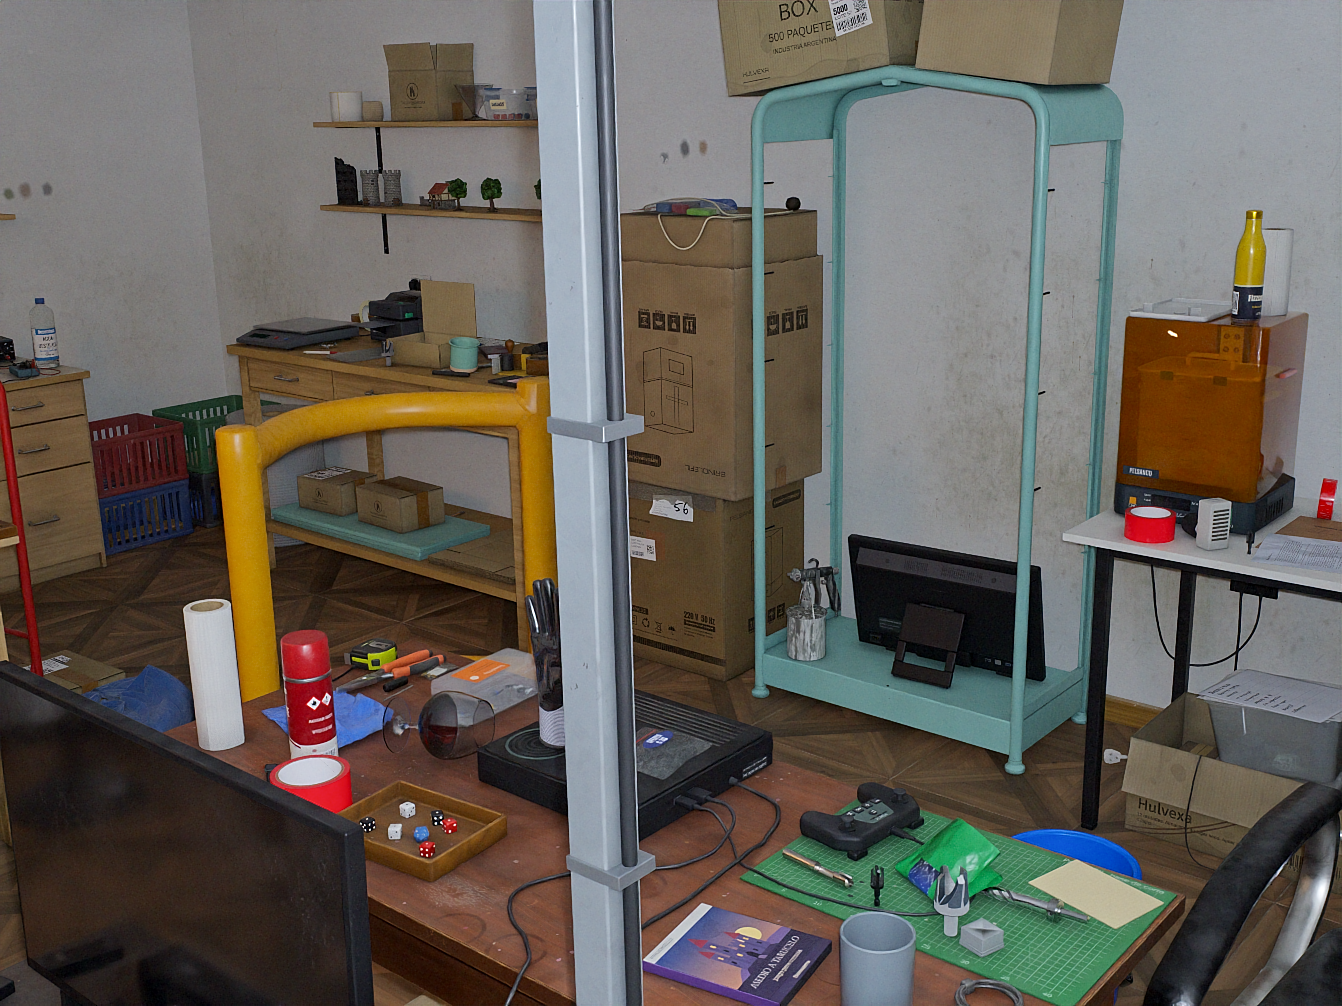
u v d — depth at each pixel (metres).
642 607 4.480
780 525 4.434
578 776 1.111
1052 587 4.060
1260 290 3.137
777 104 3.870
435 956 1.824
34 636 3.819
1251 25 3.409
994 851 1.748
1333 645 3.594
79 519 5.425
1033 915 1.719
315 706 2.049
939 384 4.153
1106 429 3.856
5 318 5.698
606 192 0.986
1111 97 3.568
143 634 4.832
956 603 3.939
